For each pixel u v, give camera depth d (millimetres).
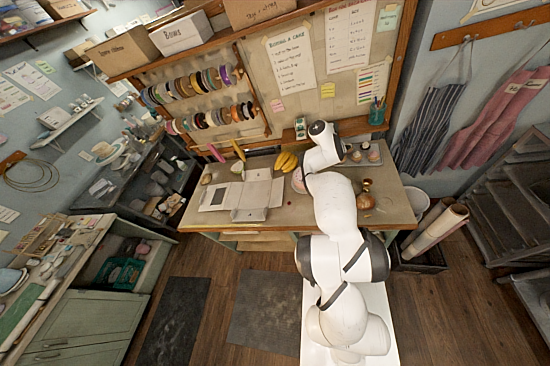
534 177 1042
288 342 1392
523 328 1119
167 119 1229
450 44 711
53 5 1651
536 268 1257
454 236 1500
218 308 1682
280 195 1134
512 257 1076
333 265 381
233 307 1651
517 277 1084
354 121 1070
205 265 1980
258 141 1342
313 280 404
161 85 957
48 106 1728
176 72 973
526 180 1044
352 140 1312
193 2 829
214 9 734
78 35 1997
